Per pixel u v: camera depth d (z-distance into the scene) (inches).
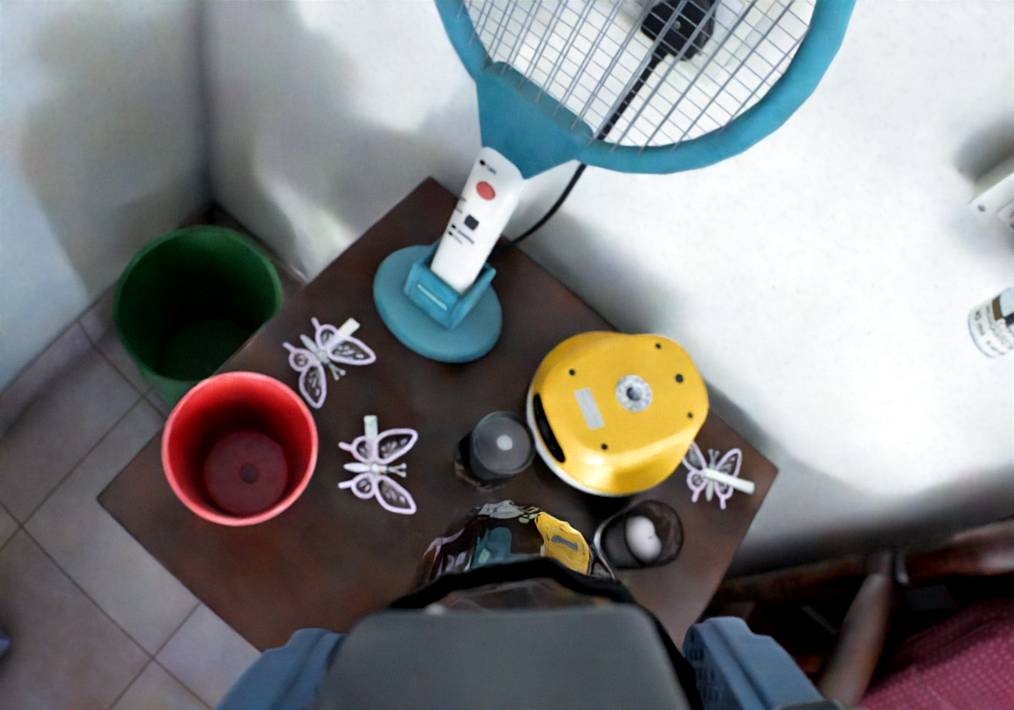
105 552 39.00
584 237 26.97
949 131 15.32
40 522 38.15
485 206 18.91
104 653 36.80
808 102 17.38
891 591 25.34
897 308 20.29
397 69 25.94
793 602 31.83
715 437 27.32
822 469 28.17
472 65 15.72
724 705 4.25
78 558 38.27
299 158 35.03
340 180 34.26
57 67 24.69
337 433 22.89
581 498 24.71
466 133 26.49
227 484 20.84
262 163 37.76
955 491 23.98
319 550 21.38
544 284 27.37
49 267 33.87
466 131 26.40
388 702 2.08
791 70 11.34
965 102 14.50
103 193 34.06
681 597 24.50
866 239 19.32
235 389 19.25
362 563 21.65
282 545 21.06
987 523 21.97
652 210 23.87
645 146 15.07
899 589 25.44
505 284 26.83
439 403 24.36
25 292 33.20
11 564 36.58
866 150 17.29
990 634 20.85
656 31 16.19
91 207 33.91
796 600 31.56
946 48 13.88
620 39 19.47
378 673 2.28
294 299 24.06
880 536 28.84
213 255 39.89
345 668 2.32
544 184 26.11
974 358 19.55
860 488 27.46
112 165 33.11
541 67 22.00
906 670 23.25
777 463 29.80
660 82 13.31
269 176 38.38
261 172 38.61
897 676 23.52
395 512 22.57
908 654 23.83
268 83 31.62
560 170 25.07
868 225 18.94
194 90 34.85
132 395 42.96
